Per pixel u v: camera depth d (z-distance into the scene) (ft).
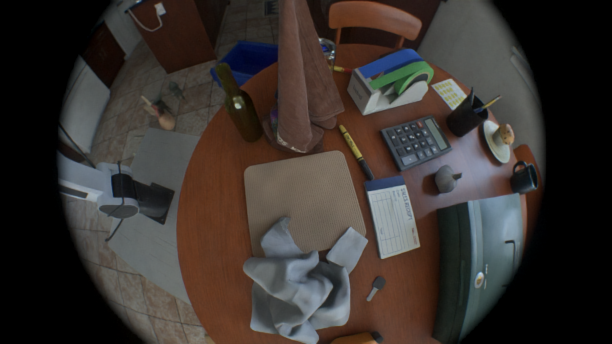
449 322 0.553
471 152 1.195
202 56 5.068
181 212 1.013
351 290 0.838
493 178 1.088
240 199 1.060
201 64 5.299
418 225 0.979
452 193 1.056
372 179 1.078
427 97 1.433
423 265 0.869
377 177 1.118
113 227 1.032
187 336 2.130
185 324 2.268
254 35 5.952
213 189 1.083
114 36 4.720
